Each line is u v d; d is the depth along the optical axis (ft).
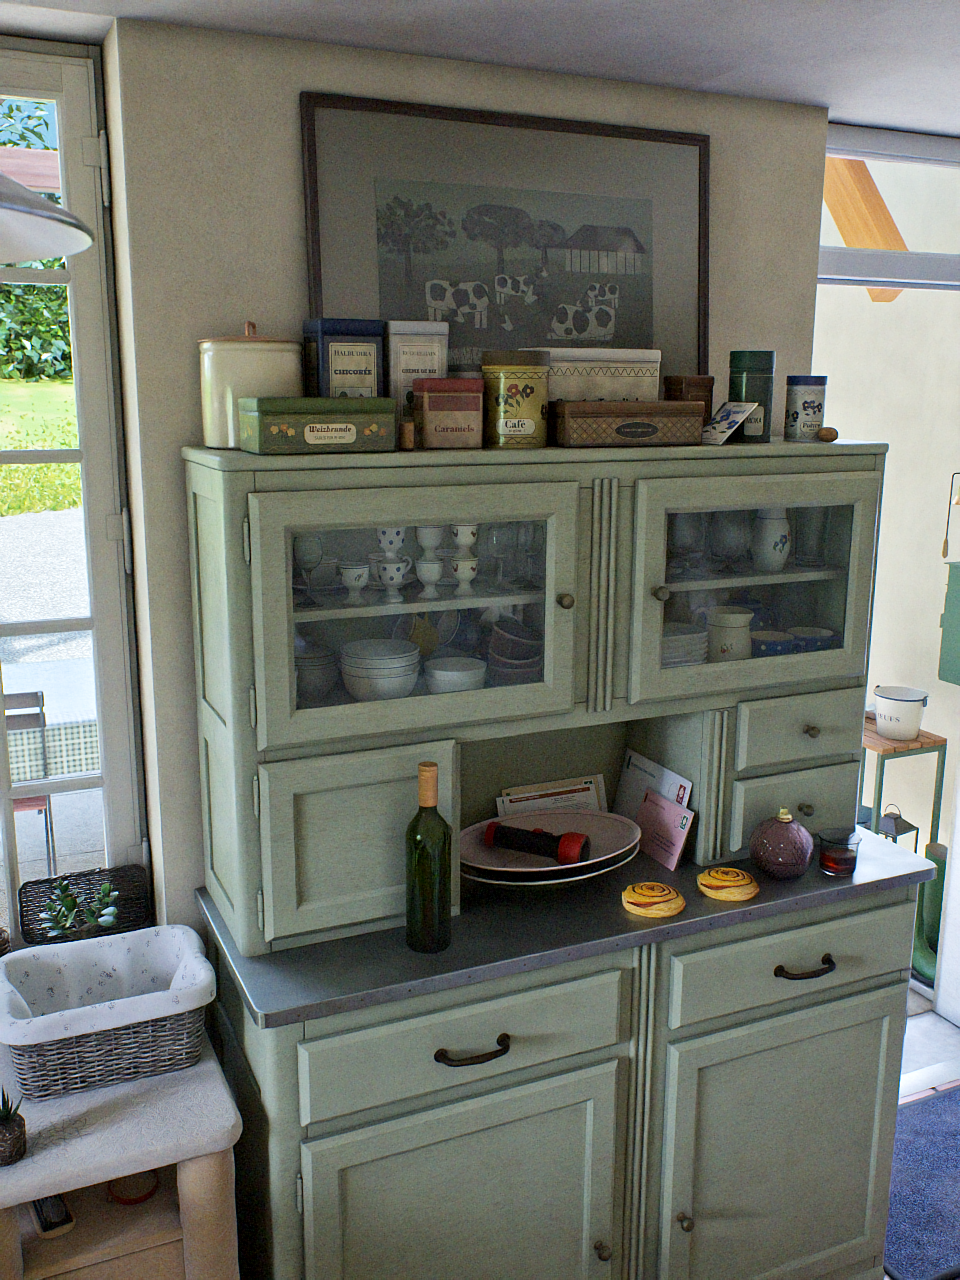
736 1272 7.325
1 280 6.357
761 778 7.240
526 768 7.671
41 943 7.141
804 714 7.248
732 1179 7.145
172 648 6.615
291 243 6.441
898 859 7.381
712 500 6.642
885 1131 7.611
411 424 5.963
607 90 7.035
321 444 5.727
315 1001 5.659
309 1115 5.790
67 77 6.264
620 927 6.441
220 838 6.486
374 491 5.811
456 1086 6.152
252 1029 6.117
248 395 5.934
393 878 6.298
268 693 5.771
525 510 6.160
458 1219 6.331
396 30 6.061
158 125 6.042
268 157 6.300
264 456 5.591
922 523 13.773
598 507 6.401
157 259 6.170
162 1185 6.073
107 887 6.692
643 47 6.346
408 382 6.380
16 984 6.303
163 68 5.998
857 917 7.138
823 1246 7.618
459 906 6.563
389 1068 5.928
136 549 6.770
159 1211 5.883
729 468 6.731
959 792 11.309
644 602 6.588
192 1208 5.700
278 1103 5.782
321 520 5.707
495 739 7.529
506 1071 6.242
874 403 14.318
